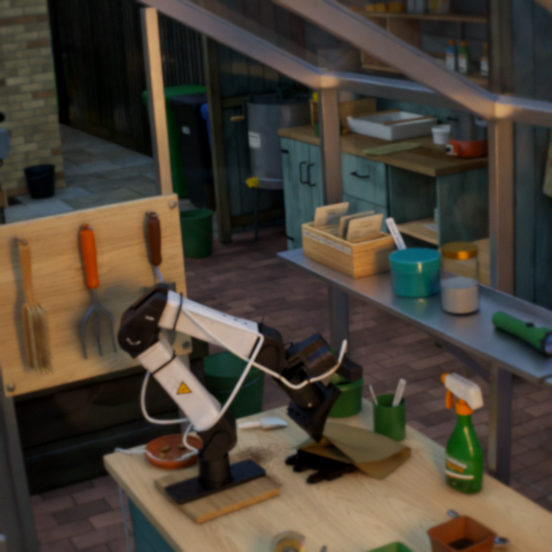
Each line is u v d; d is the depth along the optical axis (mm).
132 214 2158
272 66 2265
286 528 1885
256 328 1938
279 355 1914
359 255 2074
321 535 1854
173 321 1900
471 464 1927
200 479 2026
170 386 1943
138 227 2171
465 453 1928
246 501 1967
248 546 1834
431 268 1931
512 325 1707
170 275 2232
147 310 1873
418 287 1938
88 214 2113
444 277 1874
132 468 2151
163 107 2153
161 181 2191
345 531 1861
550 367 1587
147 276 2207
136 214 2162
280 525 1897
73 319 2151
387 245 2100
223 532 1886
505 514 1869
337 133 2393
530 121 1729
